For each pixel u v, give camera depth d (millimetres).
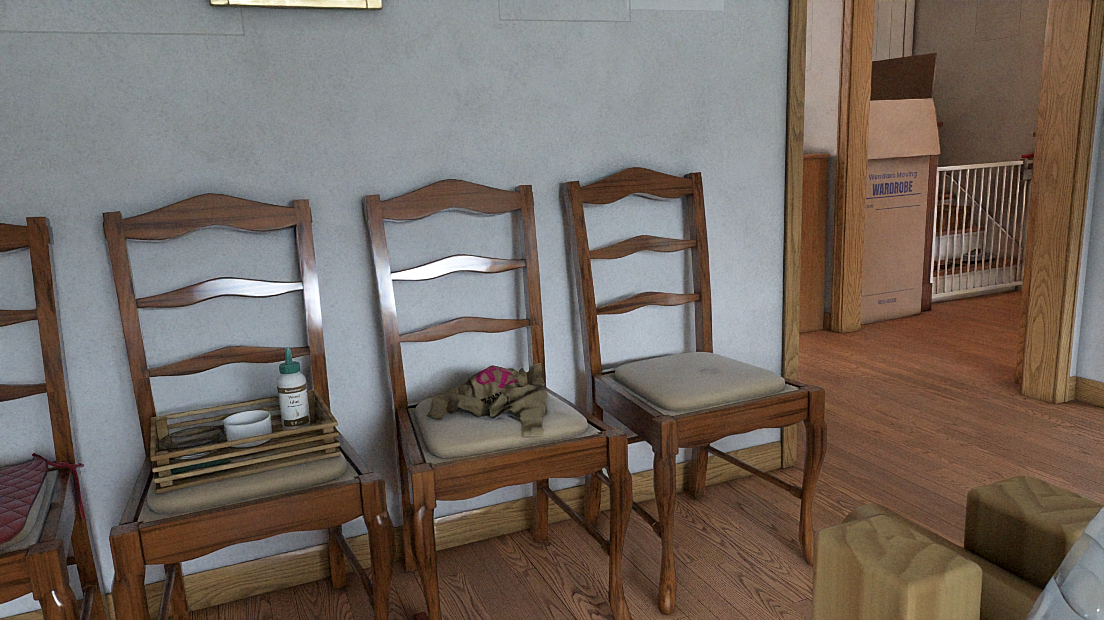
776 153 2353
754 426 1842
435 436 1638
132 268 1749
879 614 212
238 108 1773
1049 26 2982
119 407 1789
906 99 4188
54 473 1616
